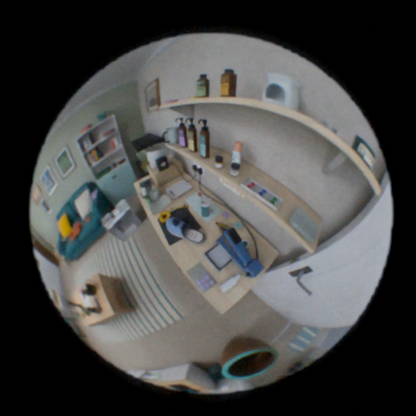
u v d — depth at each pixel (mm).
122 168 1416
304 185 324
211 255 562
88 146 735
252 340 516
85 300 386
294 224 276
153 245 1394
